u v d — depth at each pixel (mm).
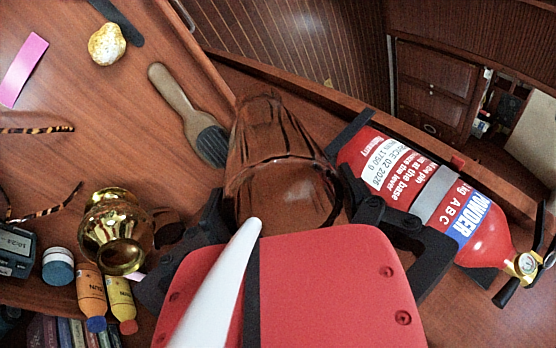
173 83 297
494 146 1943
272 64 1284
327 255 86
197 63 316
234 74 723
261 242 102
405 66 1847
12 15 133
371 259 80
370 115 304
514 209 229
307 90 494
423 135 332
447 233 214
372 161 280
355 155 297
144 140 330
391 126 364
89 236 257
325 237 96
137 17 231
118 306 355
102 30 196
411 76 1877
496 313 202
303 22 1230
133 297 434
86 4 184
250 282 79
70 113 238
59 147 248
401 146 277
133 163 337
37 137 220
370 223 106
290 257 89
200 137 368
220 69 788
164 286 115
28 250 233
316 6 1210
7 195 217
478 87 1350
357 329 58
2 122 179
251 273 83
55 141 240
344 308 65
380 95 2173
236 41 1078
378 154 278
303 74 1461
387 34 1685
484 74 1248
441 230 219
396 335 54
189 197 446
